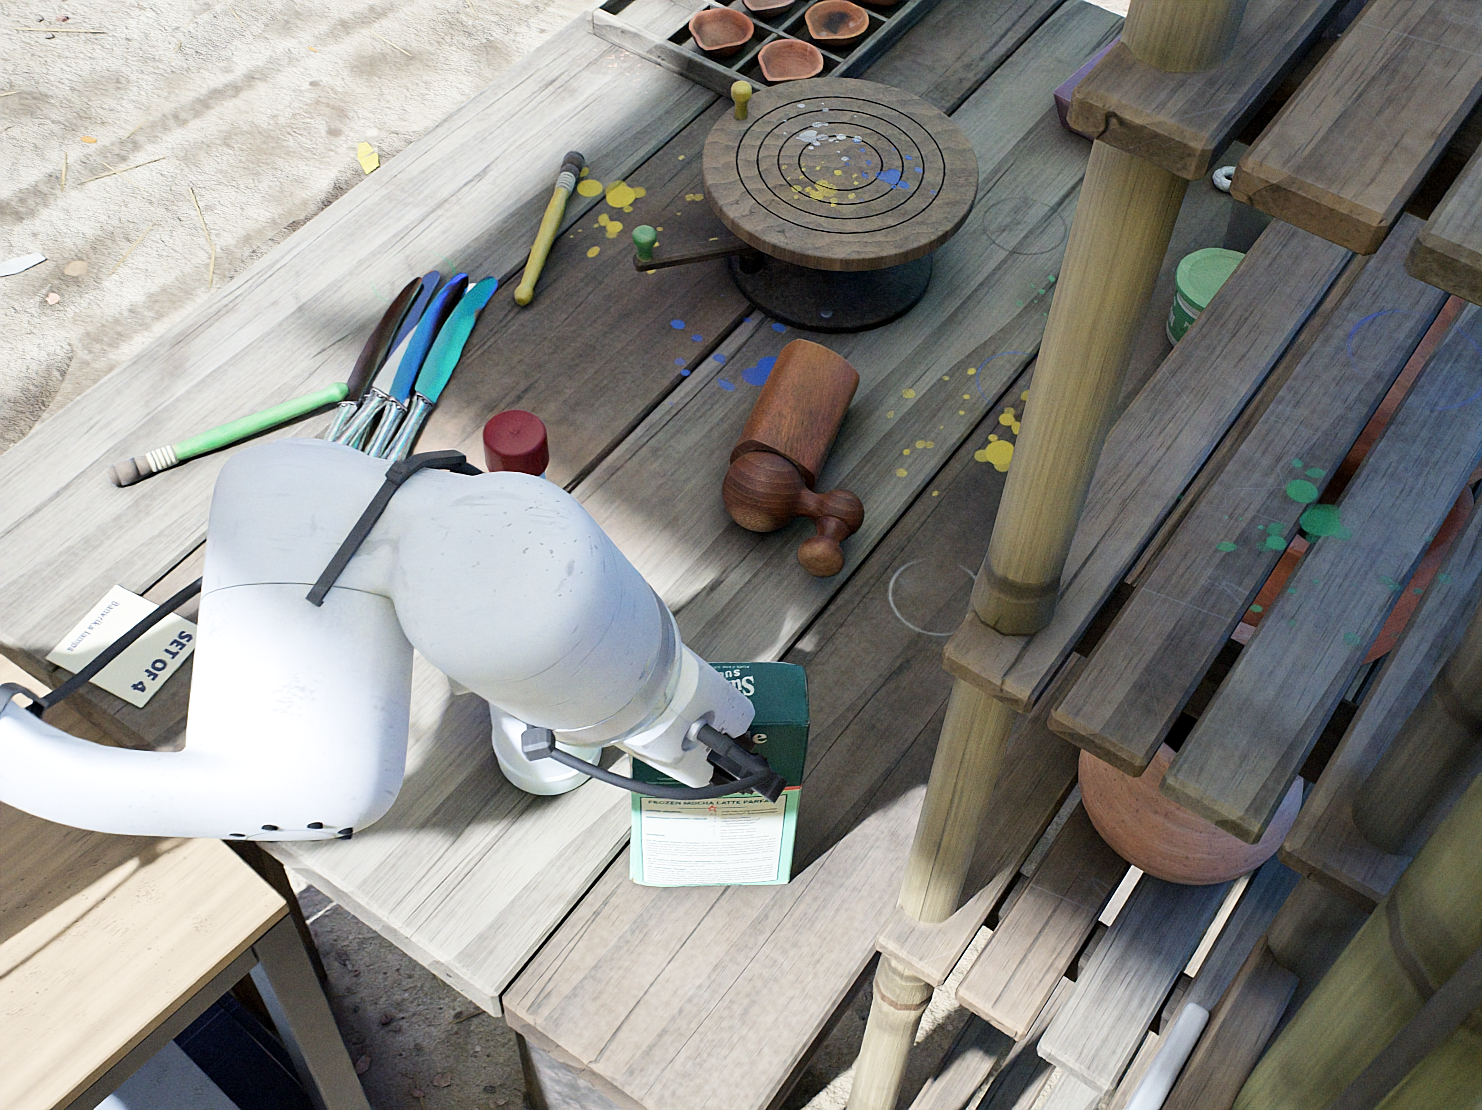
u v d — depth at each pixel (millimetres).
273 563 567
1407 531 581
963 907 730
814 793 1002
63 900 1108
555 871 966
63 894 1111
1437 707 458
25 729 531
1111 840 721
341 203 1305
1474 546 578
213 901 1111
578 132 1365
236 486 582
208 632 573
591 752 984
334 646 564
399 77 2645
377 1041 1703
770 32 1422
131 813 545
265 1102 1510
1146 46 373
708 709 700
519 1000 918
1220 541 576
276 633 560
